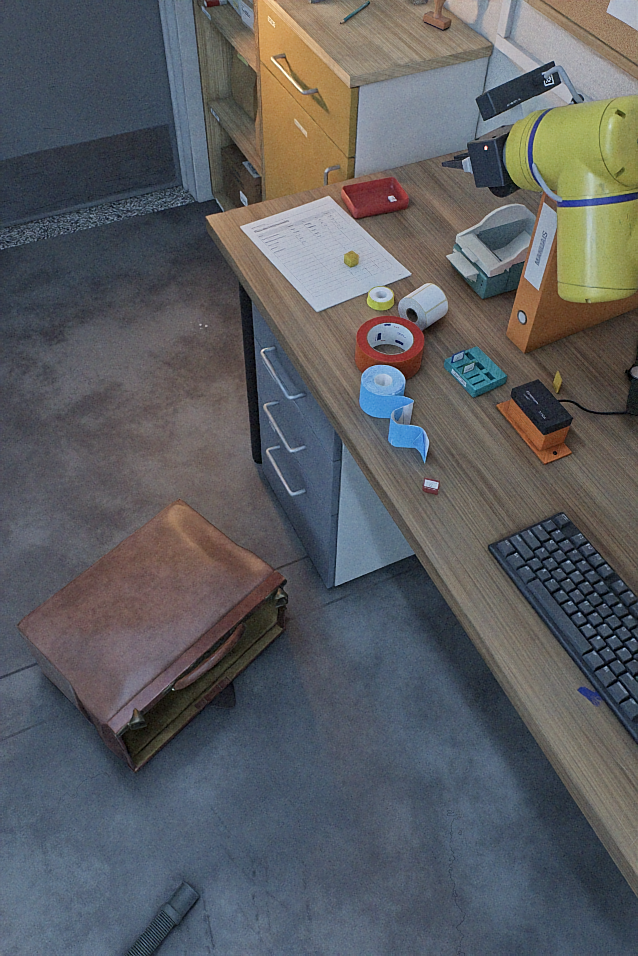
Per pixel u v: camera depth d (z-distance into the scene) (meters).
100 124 2.715
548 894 1.563
